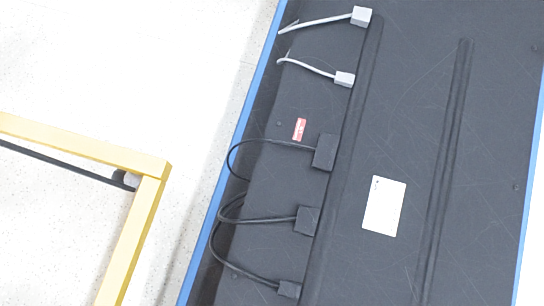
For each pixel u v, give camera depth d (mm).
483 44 766
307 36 766
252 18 1108
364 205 690
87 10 1109
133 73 1065
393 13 780
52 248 956
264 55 874
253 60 1078
